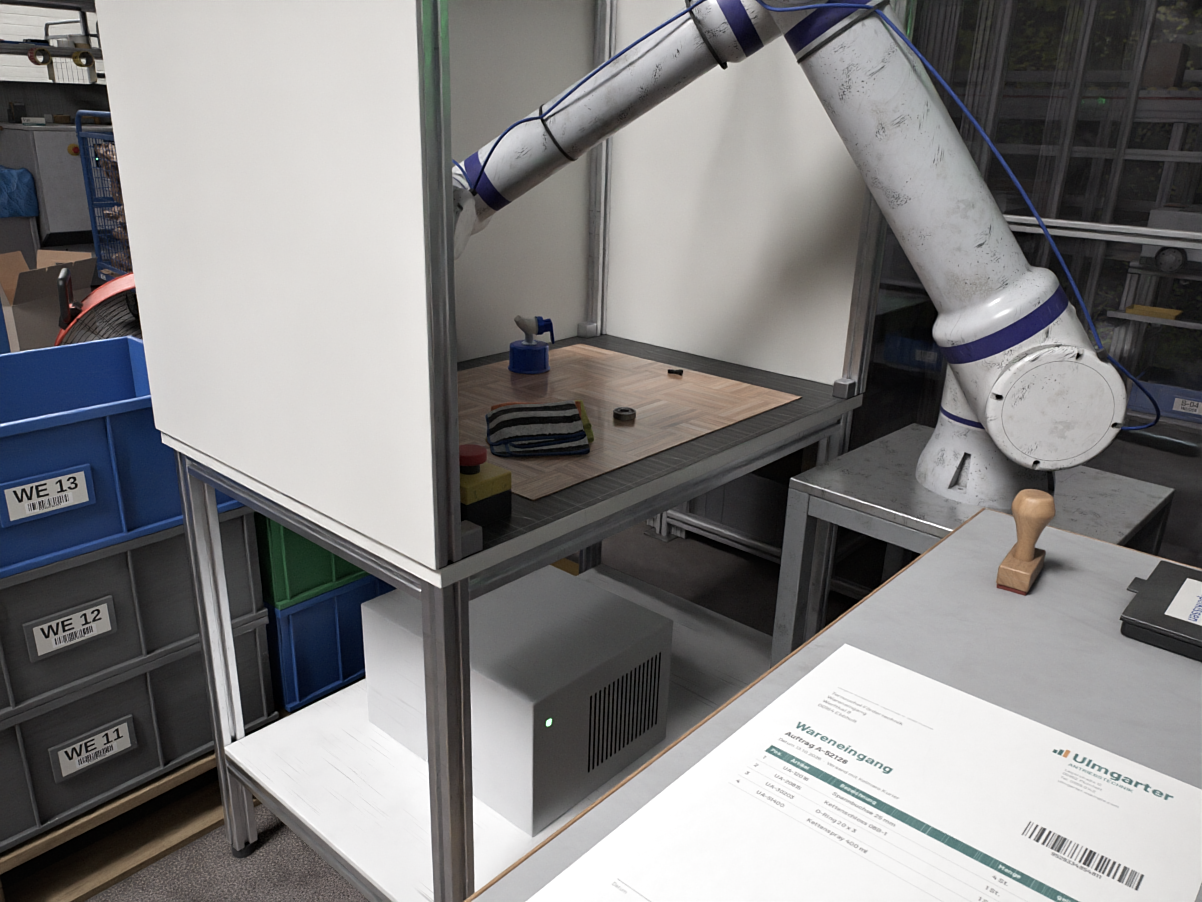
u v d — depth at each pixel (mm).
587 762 1369
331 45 842
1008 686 552
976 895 401
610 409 1456
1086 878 412
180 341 1192
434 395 877
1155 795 465
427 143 800
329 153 883
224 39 956
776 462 2574
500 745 1307
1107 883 410
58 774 1394
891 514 1330
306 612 1672
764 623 2342
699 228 1736
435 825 1090
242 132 975
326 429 1007
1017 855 424
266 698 1653
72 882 1477
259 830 1624
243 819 1551
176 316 1182
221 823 1631
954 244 1100
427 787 1402
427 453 895
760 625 2332
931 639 599
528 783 1284
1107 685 556
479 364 1694
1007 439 1140
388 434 931
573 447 1264
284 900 1484
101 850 1541
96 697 1416
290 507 1117
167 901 1475
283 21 881
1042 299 1097
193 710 1548
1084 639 605
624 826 433
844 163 1519
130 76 1109
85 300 2512
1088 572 697
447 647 991
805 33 1066
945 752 492
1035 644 597
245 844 1565
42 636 1325
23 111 5989
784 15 1073
